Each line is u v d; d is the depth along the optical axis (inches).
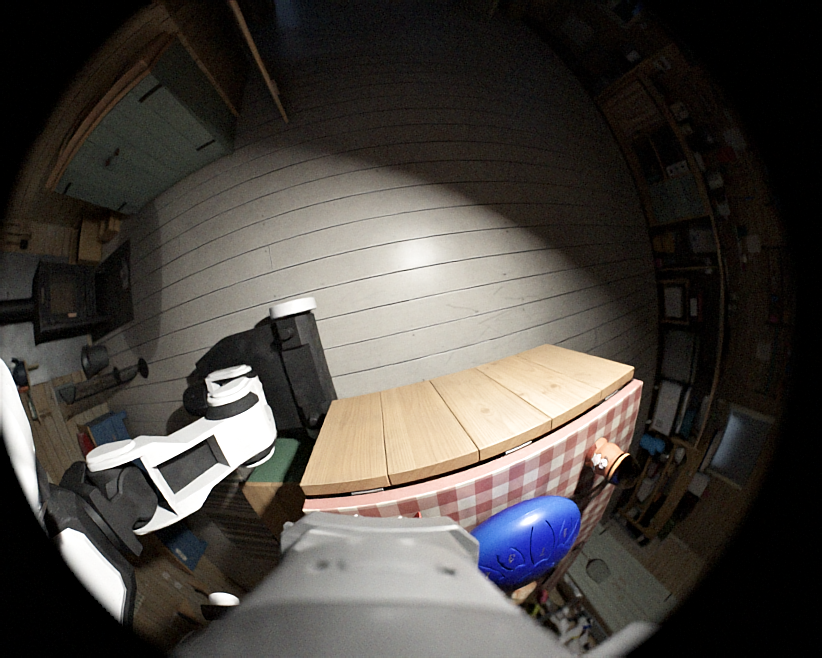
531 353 29.95
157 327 36.77
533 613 17.51
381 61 35.33
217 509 41.47
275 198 37.47
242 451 15.03
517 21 33.91
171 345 37.56
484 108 38.84
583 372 19.53
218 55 16.53
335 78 35.14
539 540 8.46
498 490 13.39
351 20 31.44
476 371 29.33
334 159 37.76
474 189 40.53
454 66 36.84
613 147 42.80
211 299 37.92
